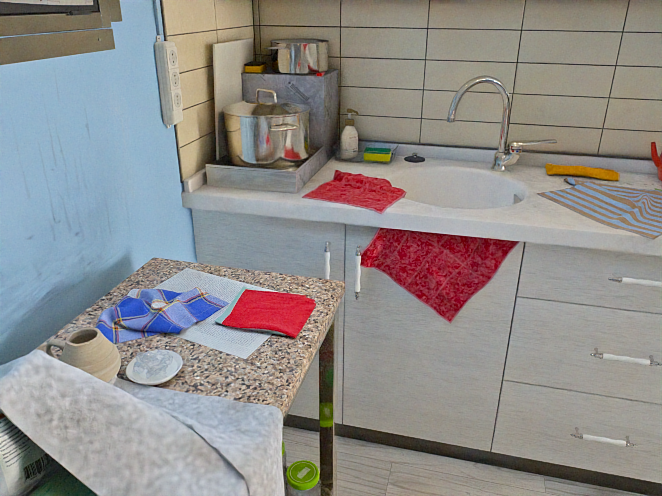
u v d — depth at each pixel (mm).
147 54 1400
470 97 1907
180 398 888
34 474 711
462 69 1878
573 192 1654
